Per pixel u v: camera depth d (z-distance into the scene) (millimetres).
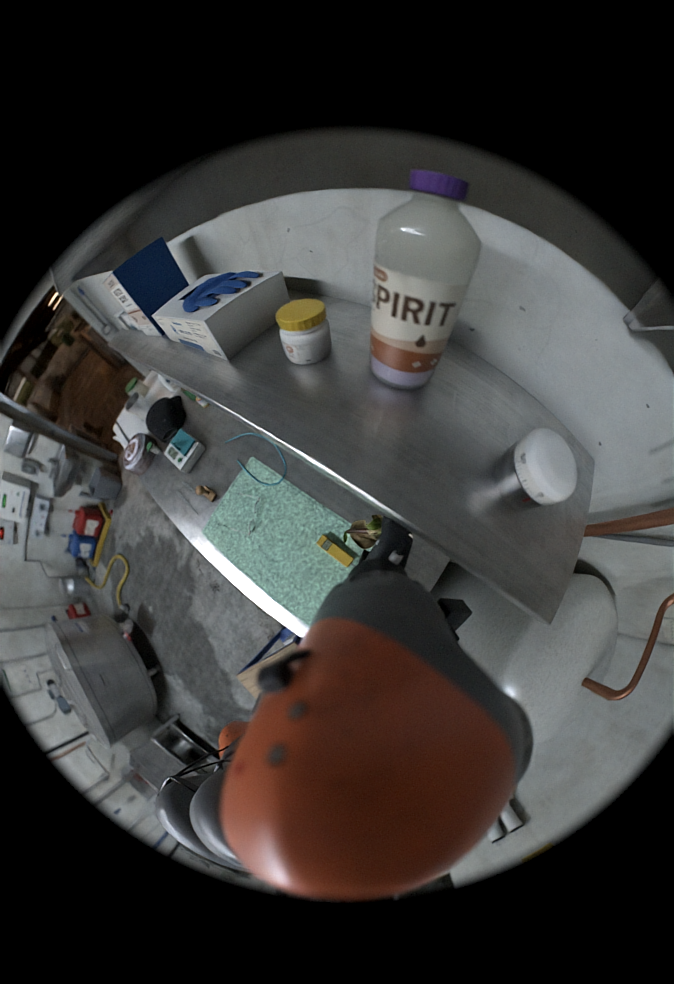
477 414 190
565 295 64
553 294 73
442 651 81
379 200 59
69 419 2062
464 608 203
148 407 765
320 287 217
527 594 161
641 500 134
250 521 640
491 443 185
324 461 184
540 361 150
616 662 312
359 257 148
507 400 193
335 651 82
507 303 118
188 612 1450
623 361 62
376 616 105
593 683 172
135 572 1503
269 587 609
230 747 279
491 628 393
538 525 171
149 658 1358
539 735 198
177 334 197
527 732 53
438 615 121
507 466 155
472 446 184
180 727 1212
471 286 125
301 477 662
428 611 117
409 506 177
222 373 206
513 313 124
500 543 170
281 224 107
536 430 128
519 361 171
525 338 141
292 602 601
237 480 661
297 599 603
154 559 1523
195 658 1382
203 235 108
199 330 161
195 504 658
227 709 1299
